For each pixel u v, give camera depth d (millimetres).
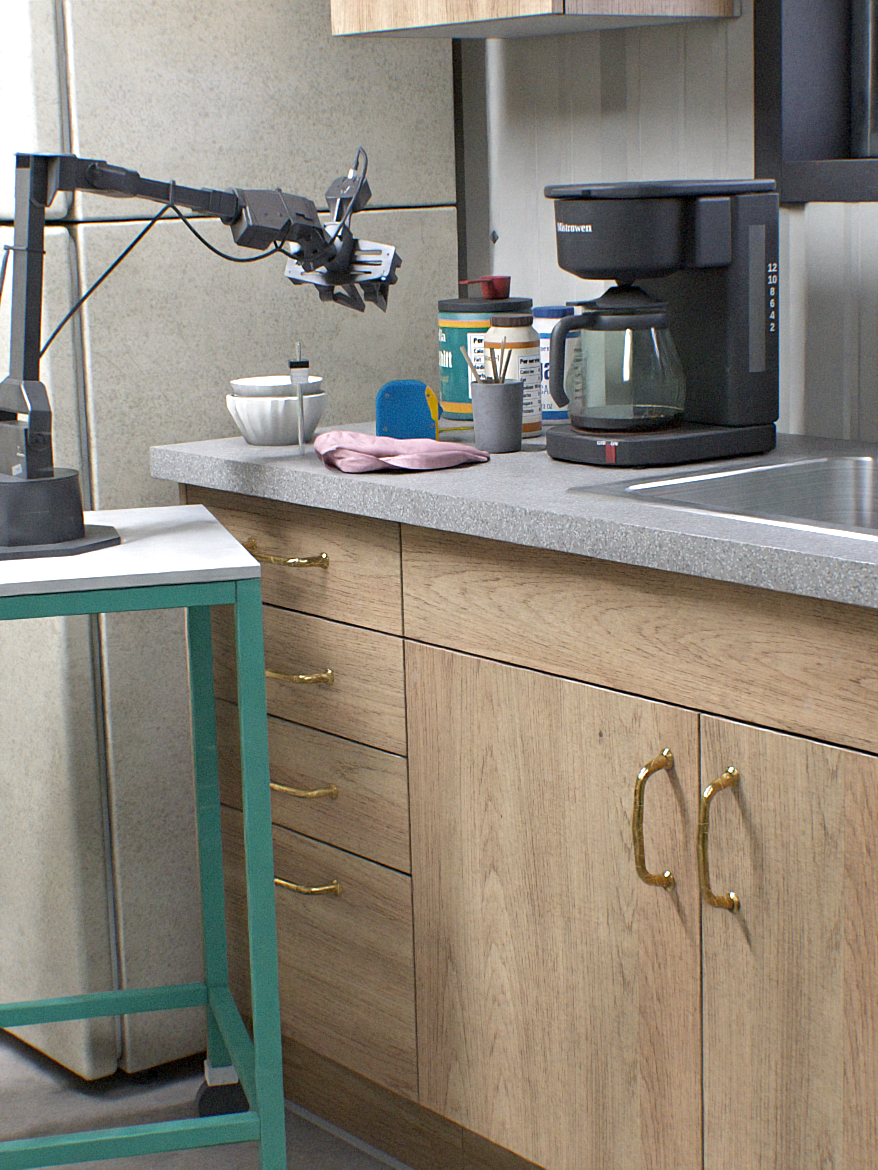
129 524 2779
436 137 3268
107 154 2954
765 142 2873
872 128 2897
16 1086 3220
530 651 2455
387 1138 2930
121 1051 3160
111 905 3119
